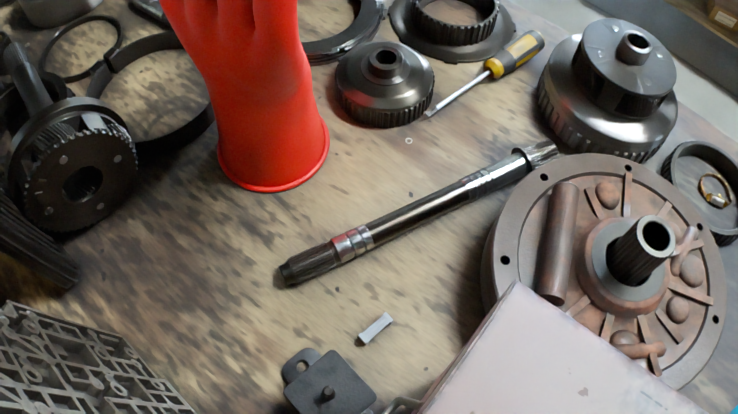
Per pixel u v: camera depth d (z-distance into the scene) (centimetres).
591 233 45.1
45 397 27.1
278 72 38.4
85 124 44.9
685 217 47.8
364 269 51.9
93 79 60.5
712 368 46.2
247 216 54.6
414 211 52.0
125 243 52.9
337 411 41.5
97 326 48.3
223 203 55.4
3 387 24.5
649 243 42.1
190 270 51.6
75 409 29.2
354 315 49.6
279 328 48.9
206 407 45.0
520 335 21.2
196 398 45.3
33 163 44.1
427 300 50.4
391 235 51.7
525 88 63.9
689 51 201.0
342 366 43.4
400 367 47.2
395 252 52.9
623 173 50.2
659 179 50.0
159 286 50.6
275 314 49.5
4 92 57.0
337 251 50.1
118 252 52.3
